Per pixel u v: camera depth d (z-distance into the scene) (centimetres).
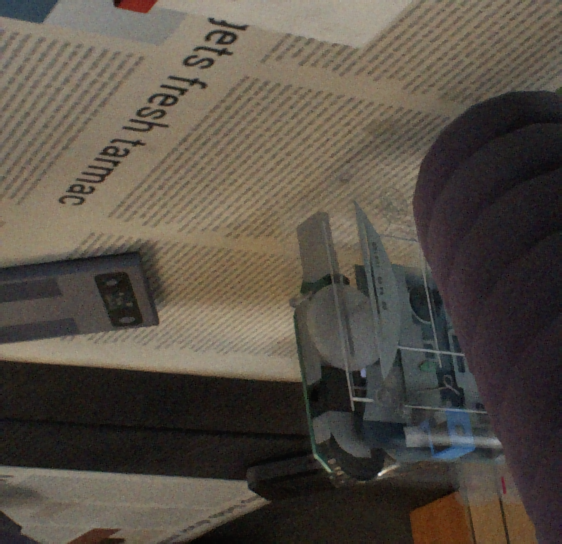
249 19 26.2
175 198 38.4
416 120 36.4
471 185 7.5
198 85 33.0
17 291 41.3
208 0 25.4
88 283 41.6
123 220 39.1
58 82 31.7
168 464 63.8
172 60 31.7
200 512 73.5
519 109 7.9
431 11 31.6
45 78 31.5
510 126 7.8
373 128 36.4
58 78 31.6
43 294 41.9
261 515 76.5
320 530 82.7
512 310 6.5
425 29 32.3
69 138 34.3
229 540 81.5
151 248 41.2
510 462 6.3
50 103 32.5
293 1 25.9
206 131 35.1
